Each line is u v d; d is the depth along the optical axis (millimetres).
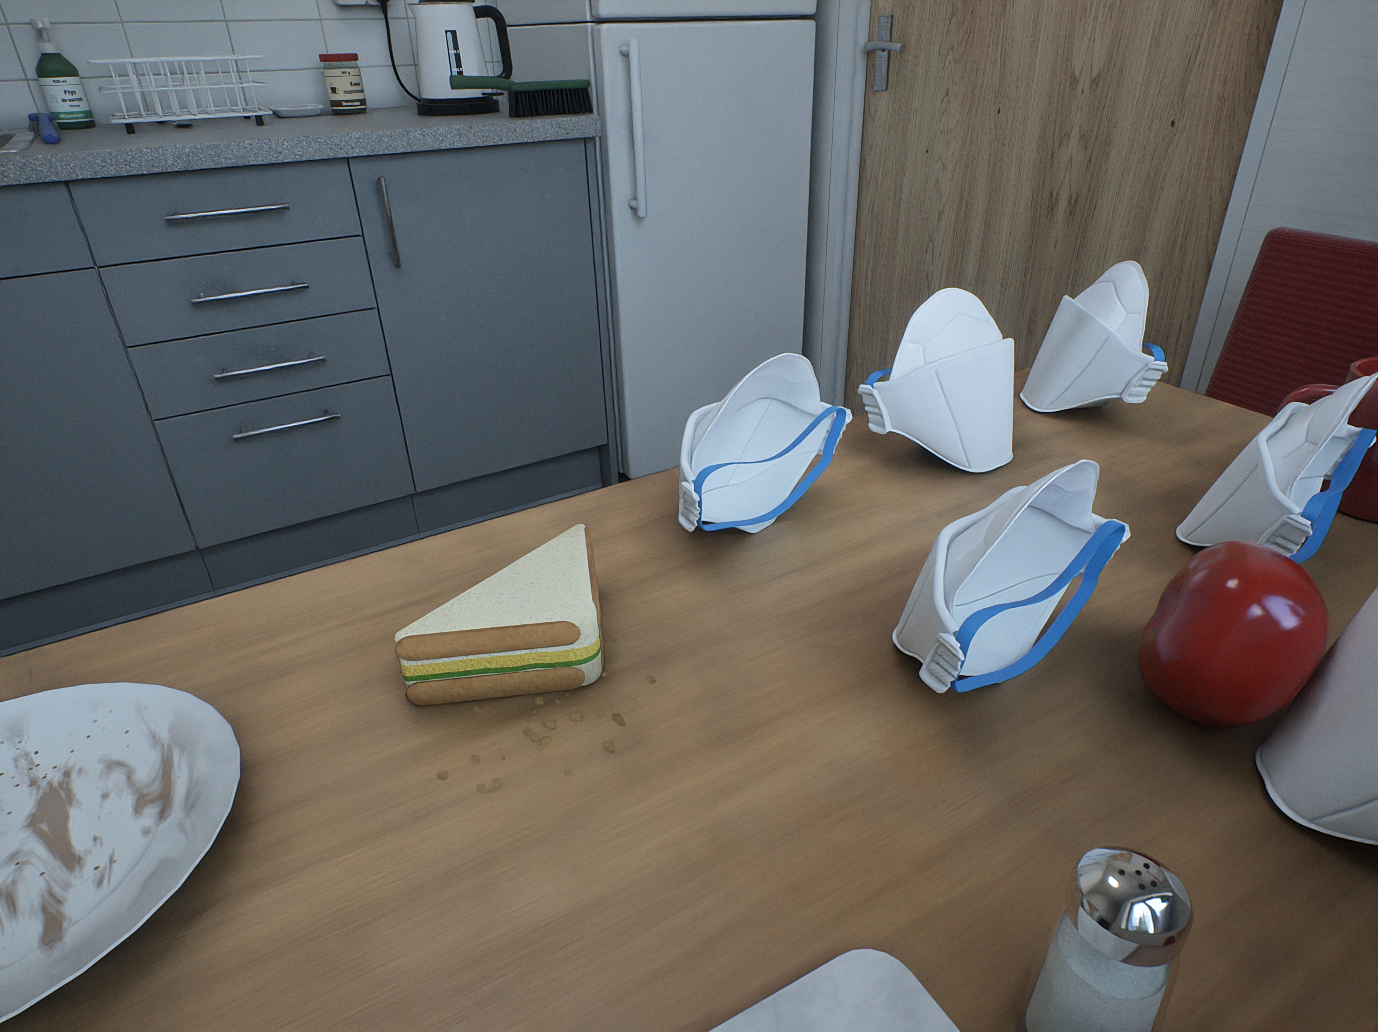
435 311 1821
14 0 1715
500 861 368
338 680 474
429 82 1856
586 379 2075
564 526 617
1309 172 1246
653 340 2099
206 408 1670
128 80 1856
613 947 332
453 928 340
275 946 335
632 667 478
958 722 435
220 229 1560
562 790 401
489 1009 312
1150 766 406
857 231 2172
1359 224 1211
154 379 1604
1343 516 605
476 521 2151
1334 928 332
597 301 2010
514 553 586
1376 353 1024
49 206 1423
